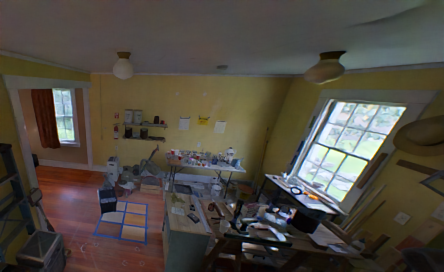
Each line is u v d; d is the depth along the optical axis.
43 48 1.300
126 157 3.941
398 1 0.500
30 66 1.692
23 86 1.591
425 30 0.721
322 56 1.188
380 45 0.965
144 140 3.701
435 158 1.377
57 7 0.601
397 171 1.578
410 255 1.204
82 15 0.664
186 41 0.994
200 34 0.858
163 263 2.047
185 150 3.631
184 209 1.895
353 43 0.941
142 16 0.658
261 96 3.001
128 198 3.216
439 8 0.534
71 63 2.165
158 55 1.456
